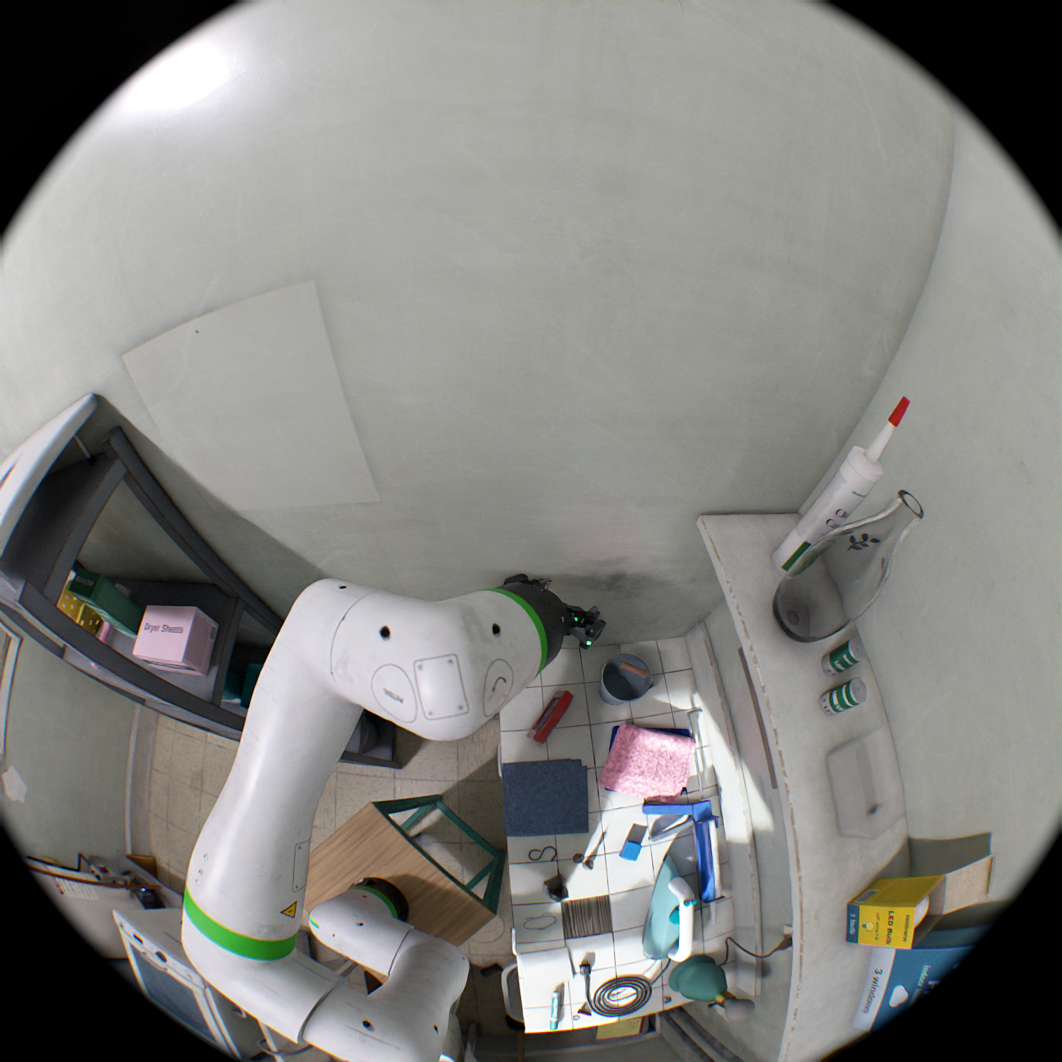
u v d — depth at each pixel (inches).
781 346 12.16
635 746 29.79
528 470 17.33
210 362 10.38
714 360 12.94
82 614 15.72
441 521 19.77
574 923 19.82
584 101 5.43
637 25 2.68
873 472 11.45
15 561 5.69
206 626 19.36
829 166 5.46
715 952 15.63
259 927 4.62
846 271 8.83
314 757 9.14
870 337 11.02
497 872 33.31
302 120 4.48
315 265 8.77
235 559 21.11
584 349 12.59
